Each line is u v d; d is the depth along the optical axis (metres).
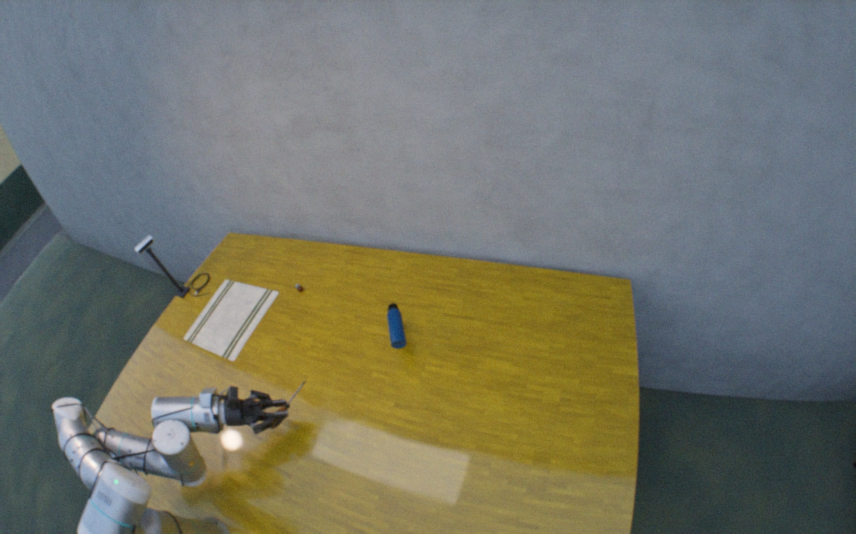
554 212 1.056
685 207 0.857
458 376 0.952
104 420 0.918
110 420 0.919
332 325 1.142
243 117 1.158
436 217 1.243
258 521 0.695
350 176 1.226
